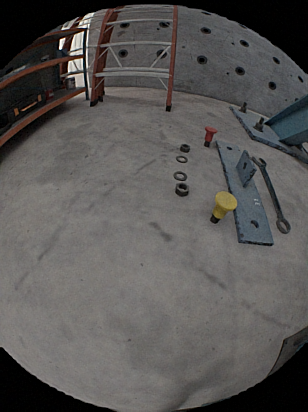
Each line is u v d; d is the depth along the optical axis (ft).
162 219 1.626
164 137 2.726
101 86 3.833
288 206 1.893
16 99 2.585
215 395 0.504
